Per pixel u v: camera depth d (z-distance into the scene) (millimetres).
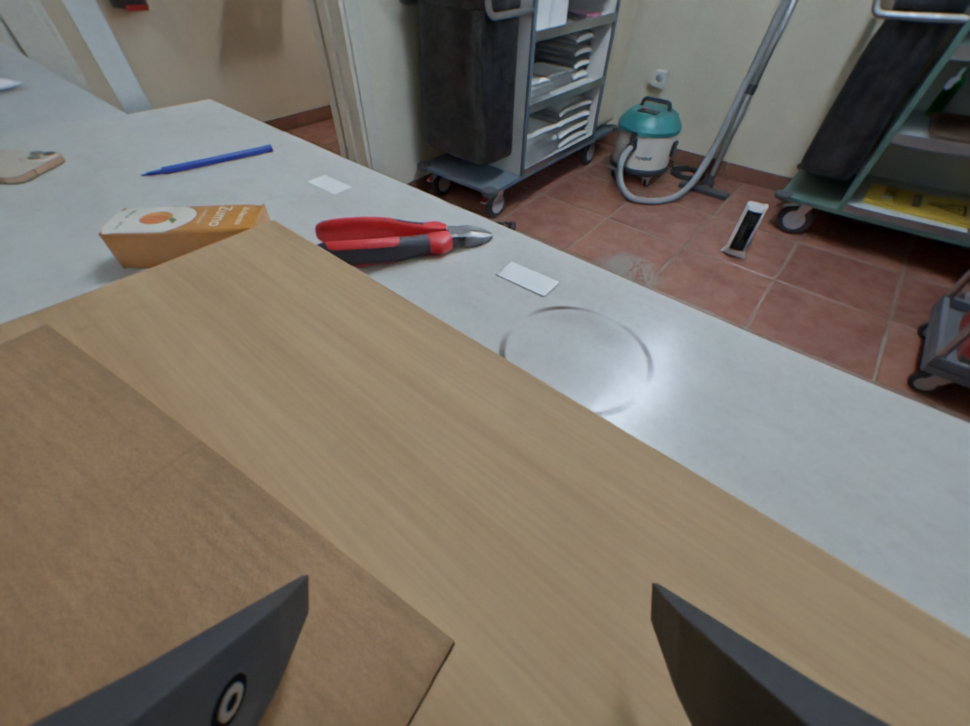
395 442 169
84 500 146
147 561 133
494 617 127
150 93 2459
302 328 214
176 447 161
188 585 128
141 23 2315
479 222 435
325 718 108
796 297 1835
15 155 496
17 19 1109
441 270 375
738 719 78
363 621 122
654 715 113
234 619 88
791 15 2147
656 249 2081
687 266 1984
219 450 165
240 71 2732
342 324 217
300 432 171
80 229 408
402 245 369
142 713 64
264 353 201
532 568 137
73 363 189
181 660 75
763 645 125
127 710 64
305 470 160
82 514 143
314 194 472
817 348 1616
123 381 182
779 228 2228
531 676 118
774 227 2258
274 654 93
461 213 448
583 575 136
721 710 82
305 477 158
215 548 136
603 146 3021
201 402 181
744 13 2246
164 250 353
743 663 78
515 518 149
